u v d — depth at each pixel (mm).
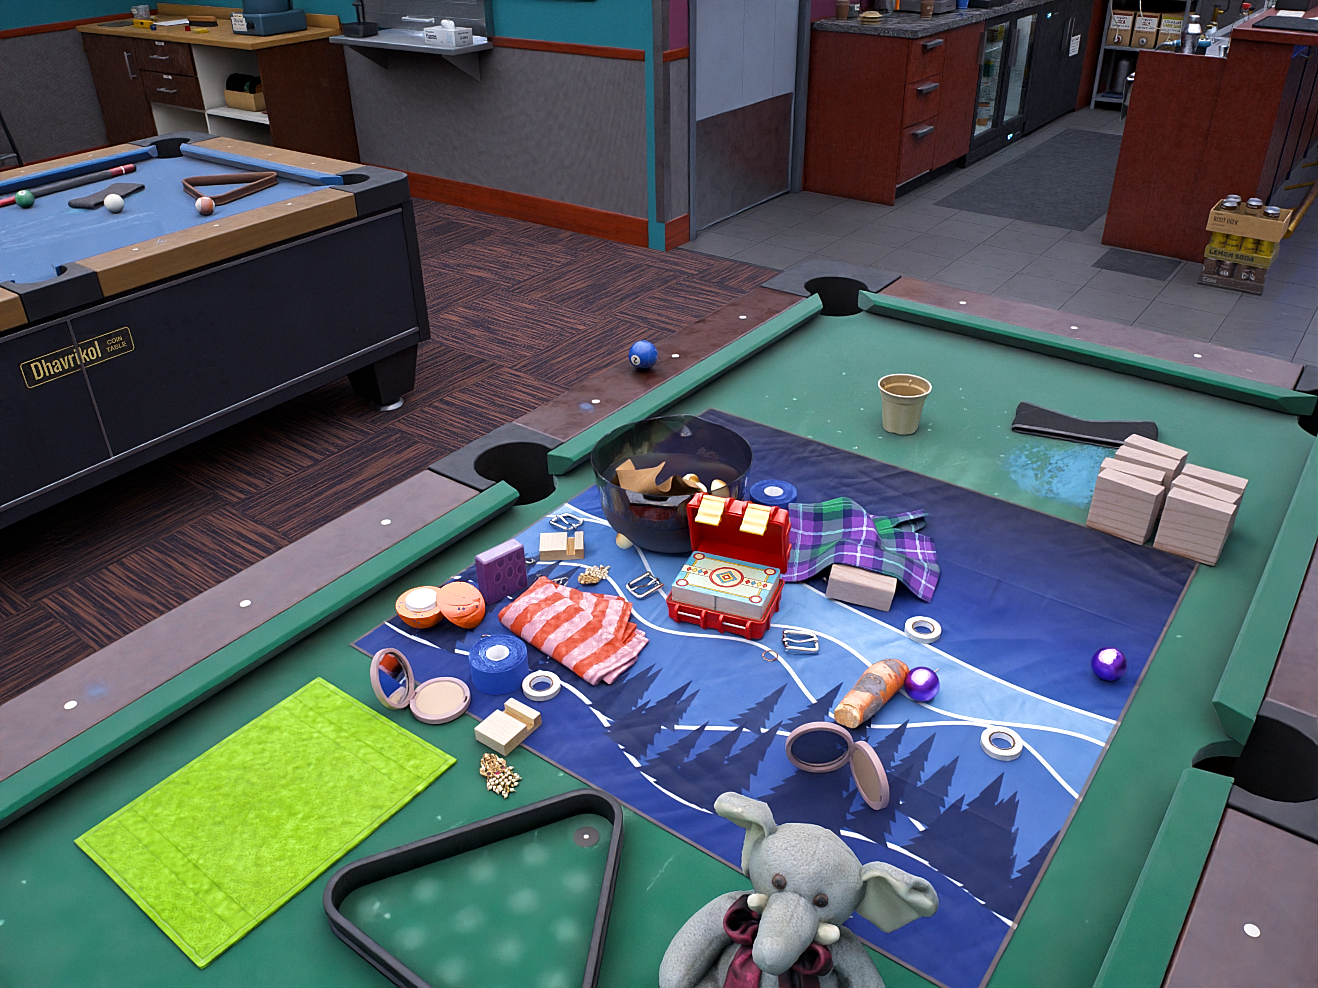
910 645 1357
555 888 1044
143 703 1223
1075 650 1341
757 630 1360
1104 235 5094
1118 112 7826
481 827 1075
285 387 3175
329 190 3173
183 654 1299
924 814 1116
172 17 6582
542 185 5398
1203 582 1463
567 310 4450
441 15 5250
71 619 2663
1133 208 4955
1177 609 1410
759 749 1203
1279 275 4722
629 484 1493
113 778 1177
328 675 1326
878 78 5443
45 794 1117
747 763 1185
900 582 1475
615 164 5048
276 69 5567
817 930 834
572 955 979
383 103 5861
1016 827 1097
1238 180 4615
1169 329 4186
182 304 2818
